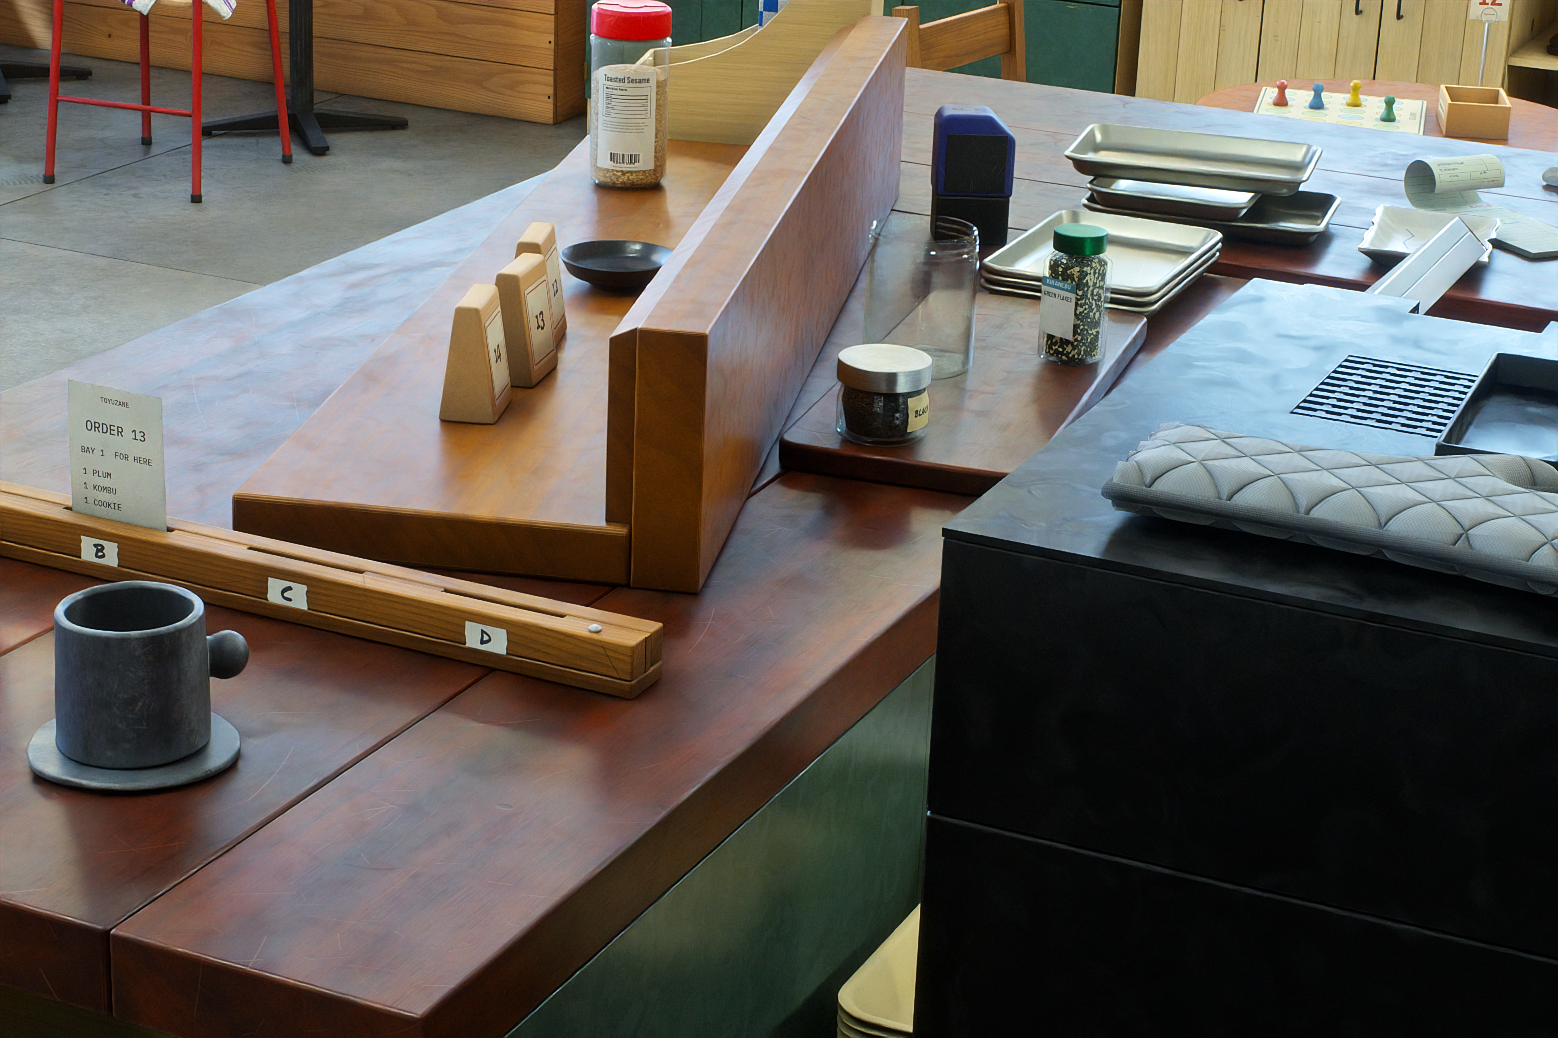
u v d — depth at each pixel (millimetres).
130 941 1470
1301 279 2734
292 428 2201
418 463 2019
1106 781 1251
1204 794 1233
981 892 1292
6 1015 2060
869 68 2644
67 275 6368
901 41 2832
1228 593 1203
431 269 2619
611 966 1593
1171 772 1237
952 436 2180
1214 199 2881
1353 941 1225
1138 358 2456
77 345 5907
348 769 1664
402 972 1447
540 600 1808
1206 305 2614
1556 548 1186
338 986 1431
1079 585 1229
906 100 3352
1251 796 1225
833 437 2167
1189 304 2615
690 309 1910
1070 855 1268
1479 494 1231
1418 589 1203
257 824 1590
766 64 2938
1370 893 1215
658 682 1789
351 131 7725
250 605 1859
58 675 1632
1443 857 1197
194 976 1459
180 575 1876
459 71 7958
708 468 1914
